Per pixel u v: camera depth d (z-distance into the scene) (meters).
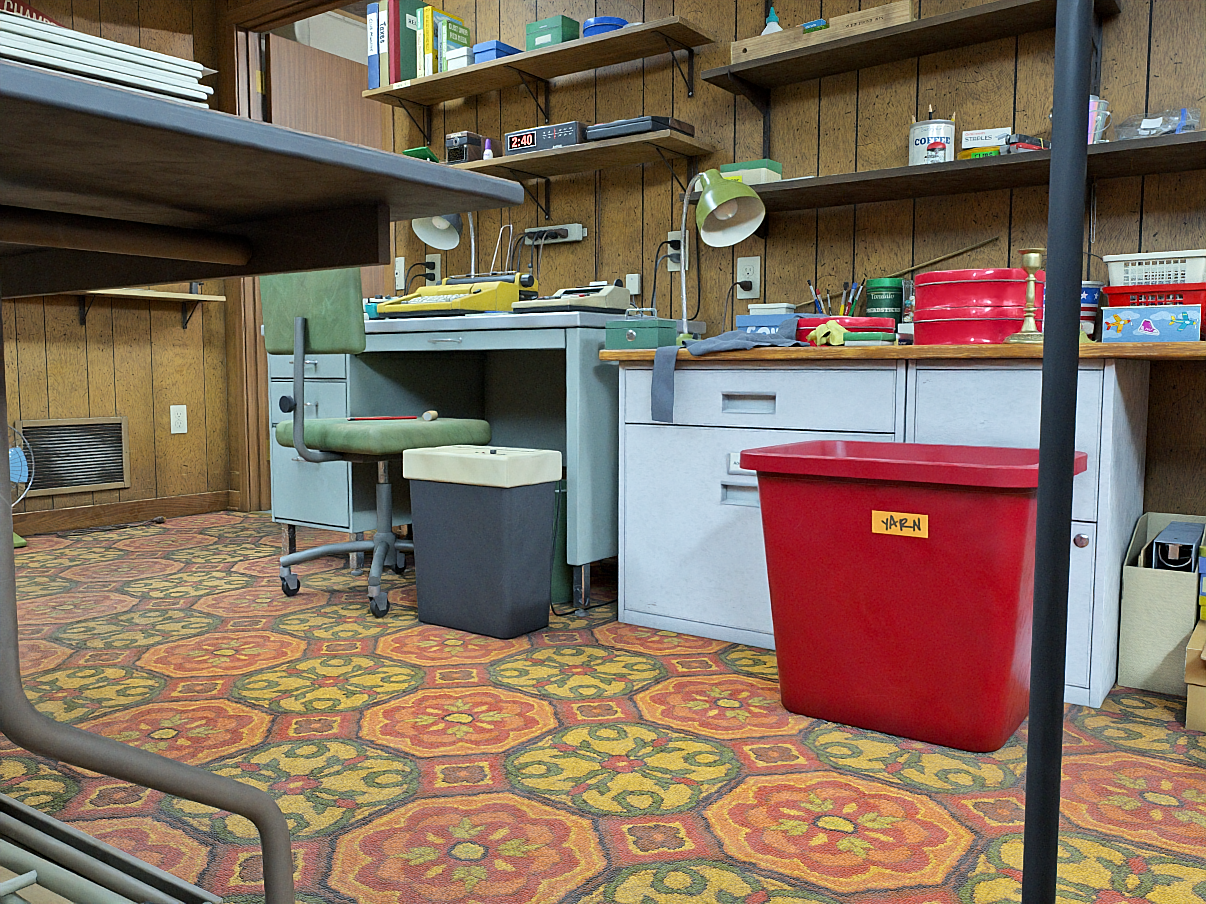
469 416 3.246
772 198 2.474
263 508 4.242
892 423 1.955
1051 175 0.185
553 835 1.287
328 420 2.609
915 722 1.609
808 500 1.658
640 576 2.332
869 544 1.607
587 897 1.136
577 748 1.583
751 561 2.158
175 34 3.981
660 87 2.896
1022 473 1.439
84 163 0.582
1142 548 1.888
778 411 2.096
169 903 1.057
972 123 2.396
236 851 1.244
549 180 3.150
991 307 1.854
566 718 1.720
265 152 0.553
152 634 2.263
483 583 2.235
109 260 0.939
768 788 1.432
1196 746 1.594
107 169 0.599
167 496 4.054
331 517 2.918
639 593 2.337
